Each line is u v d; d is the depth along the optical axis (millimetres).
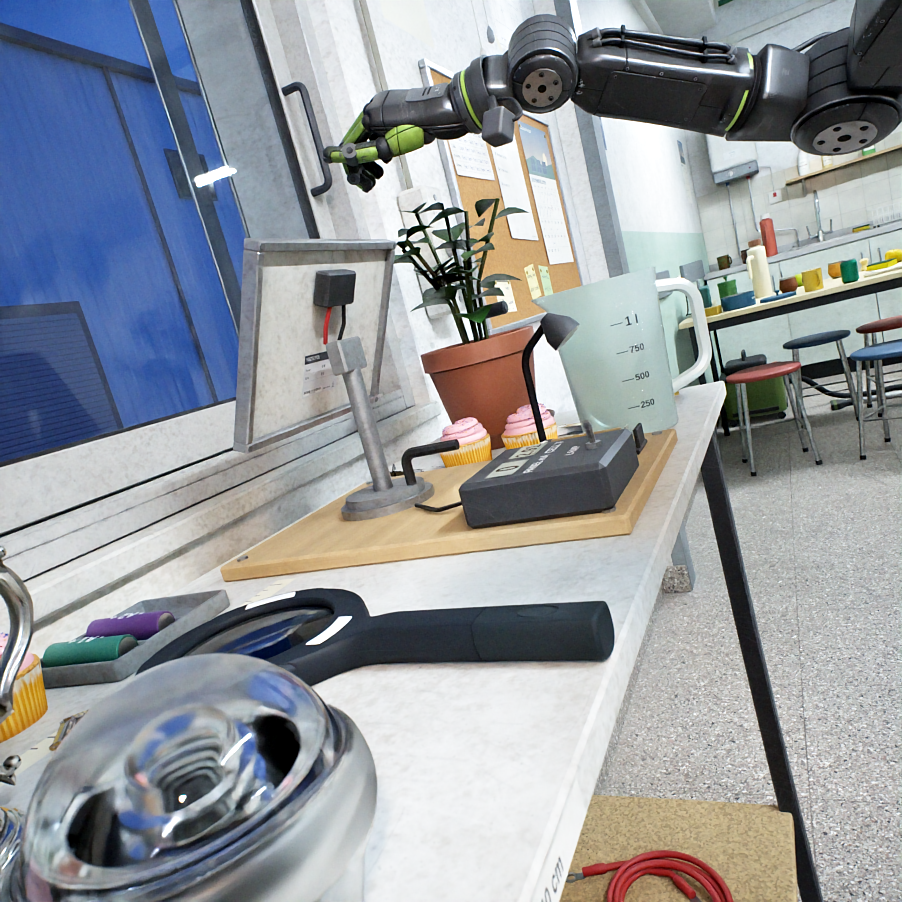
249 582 630
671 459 668
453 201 1441
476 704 333
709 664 2011
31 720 451
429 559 561
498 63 762
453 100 769
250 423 618
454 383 940
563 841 251
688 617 2301
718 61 741
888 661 1839
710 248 5970
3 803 366
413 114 777
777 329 5370
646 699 1922
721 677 1937
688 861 1024
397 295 1207
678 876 1005
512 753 291
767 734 1066
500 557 523
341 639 398
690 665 2029
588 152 2268
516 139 1852
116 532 685
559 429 918
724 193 5841
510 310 1606
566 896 1034
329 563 600
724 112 754
